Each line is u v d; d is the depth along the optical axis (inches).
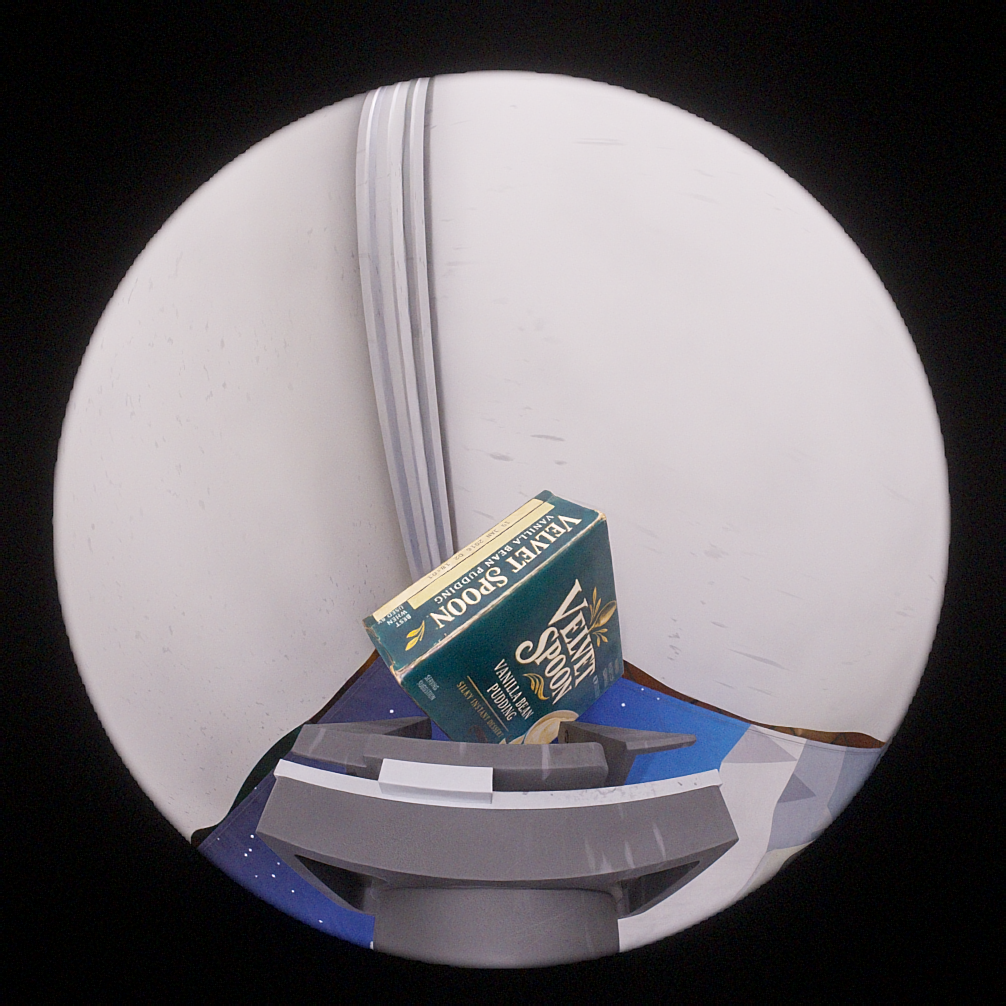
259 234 5.53
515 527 5.82
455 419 11.22
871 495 5.82
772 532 7.81
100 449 4.36
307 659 11.05
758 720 10.91
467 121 5.57
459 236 7.83
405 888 2.08
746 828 7.82
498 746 3.10
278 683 10.23
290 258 6.64
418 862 2.06
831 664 8.29
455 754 2.99
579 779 2.94
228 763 8.75
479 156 6.25
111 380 4.05
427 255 8.70
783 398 6.29
